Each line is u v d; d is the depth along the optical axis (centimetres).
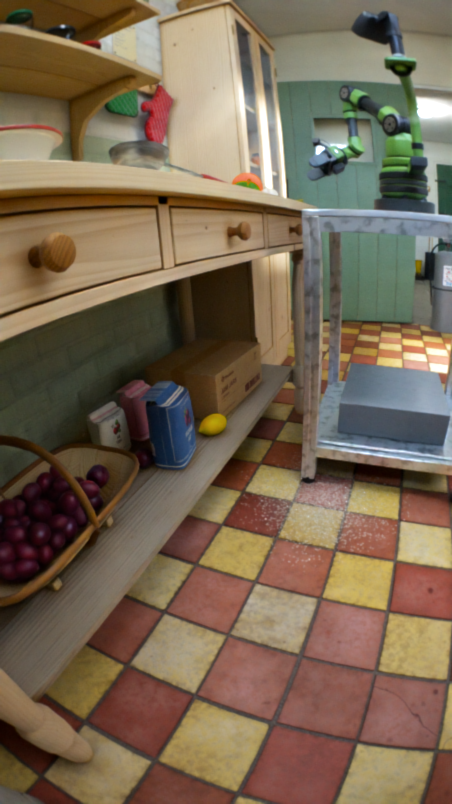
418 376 118.7
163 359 123.8
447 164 441.7
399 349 222.2
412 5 117.0
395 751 41.3
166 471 92.5
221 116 119.7
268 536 95.6
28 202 28.0
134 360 140.8
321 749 45.0
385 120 77.0
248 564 87.3
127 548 69.6
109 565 65.6
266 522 100.1
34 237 29.7
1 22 48.5
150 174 38.5
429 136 411.6
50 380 104.9
